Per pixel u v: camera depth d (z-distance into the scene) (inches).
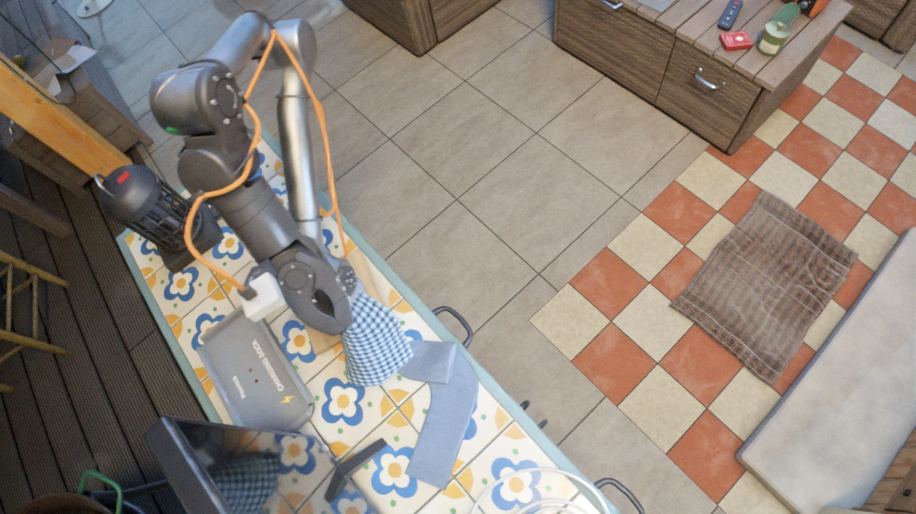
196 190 18.69
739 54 56.66
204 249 35.85
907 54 72.71
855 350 52.62
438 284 67.15
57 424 66.25
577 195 69.98
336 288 21.83
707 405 55.33
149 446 15.10
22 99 58.77
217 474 15.22
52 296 76.62
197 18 104.28
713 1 61.20
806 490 47.48
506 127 77.15
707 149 70.15
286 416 29.32
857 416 49.62
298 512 17.70
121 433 64.29
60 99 71.86
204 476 14.55
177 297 34.88
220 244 36.31
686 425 54.77
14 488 62.76
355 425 29.03
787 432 50.27
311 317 21.89
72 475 62.53
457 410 28.45
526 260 66.78
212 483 14.57
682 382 56.90
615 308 62.05
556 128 75.67
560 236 67.58
